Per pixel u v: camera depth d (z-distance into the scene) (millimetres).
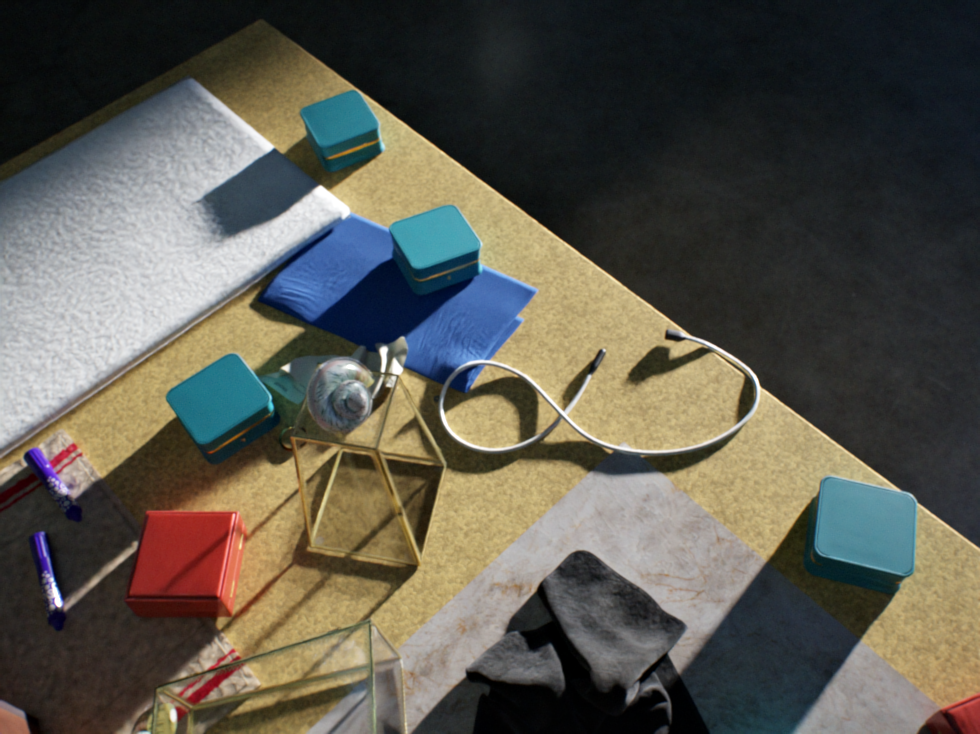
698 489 1066
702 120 2725
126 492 1103
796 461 1080
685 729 918
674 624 969
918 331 2266
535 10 3062
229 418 1096
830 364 2226
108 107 1501
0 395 1168
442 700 948
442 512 1067
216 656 983
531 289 1240
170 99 1473
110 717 953
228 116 1443
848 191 2537
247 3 3168
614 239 2484
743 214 2510
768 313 2320
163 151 1406
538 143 2707
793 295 2348
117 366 1184
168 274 1267
